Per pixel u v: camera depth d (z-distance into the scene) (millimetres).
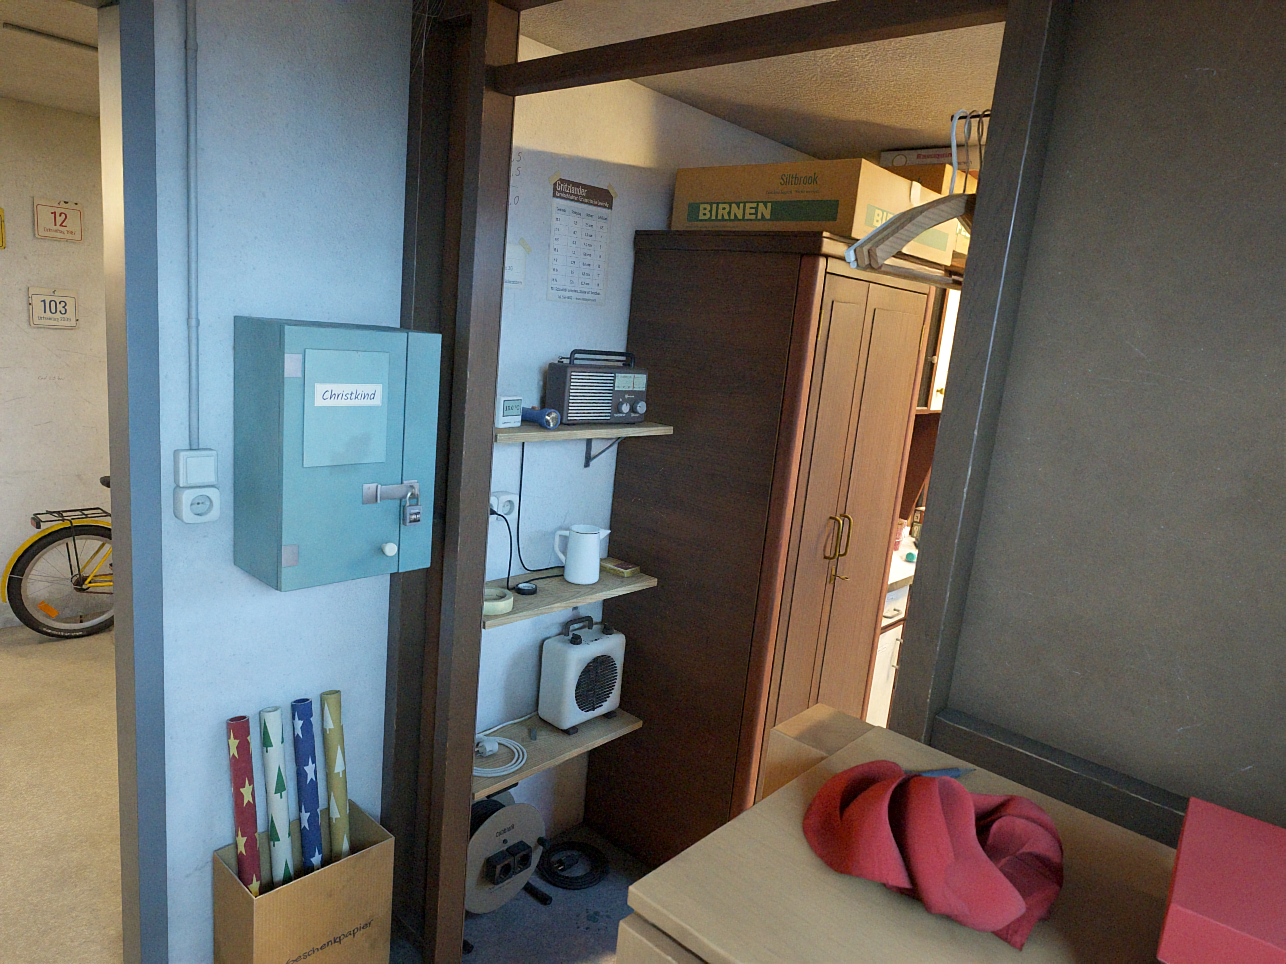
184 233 1451
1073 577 1006
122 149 1352
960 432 1010
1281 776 885
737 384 2086
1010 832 639
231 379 1559
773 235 1975
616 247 2234
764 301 2014
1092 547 989
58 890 2114
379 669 1937
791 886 638
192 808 1669
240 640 1673
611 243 2217
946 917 621
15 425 3468
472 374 1658
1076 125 965
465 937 2094
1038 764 1006
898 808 657
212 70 1433
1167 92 904
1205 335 899
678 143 2332
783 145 2700
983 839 644
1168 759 955
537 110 1954
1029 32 924
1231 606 903
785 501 2023
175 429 1504
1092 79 950
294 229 1591
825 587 2274
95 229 3539
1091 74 950
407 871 2059
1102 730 998
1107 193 949
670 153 2316
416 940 2005
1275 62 841
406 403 1606
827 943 582
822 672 2357
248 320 1491
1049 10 909
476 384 1671
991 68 1789
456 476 1702
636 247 2258
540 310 2081
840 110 2232
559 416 1912
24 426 3491
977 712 1098
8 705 2963
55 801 2461
